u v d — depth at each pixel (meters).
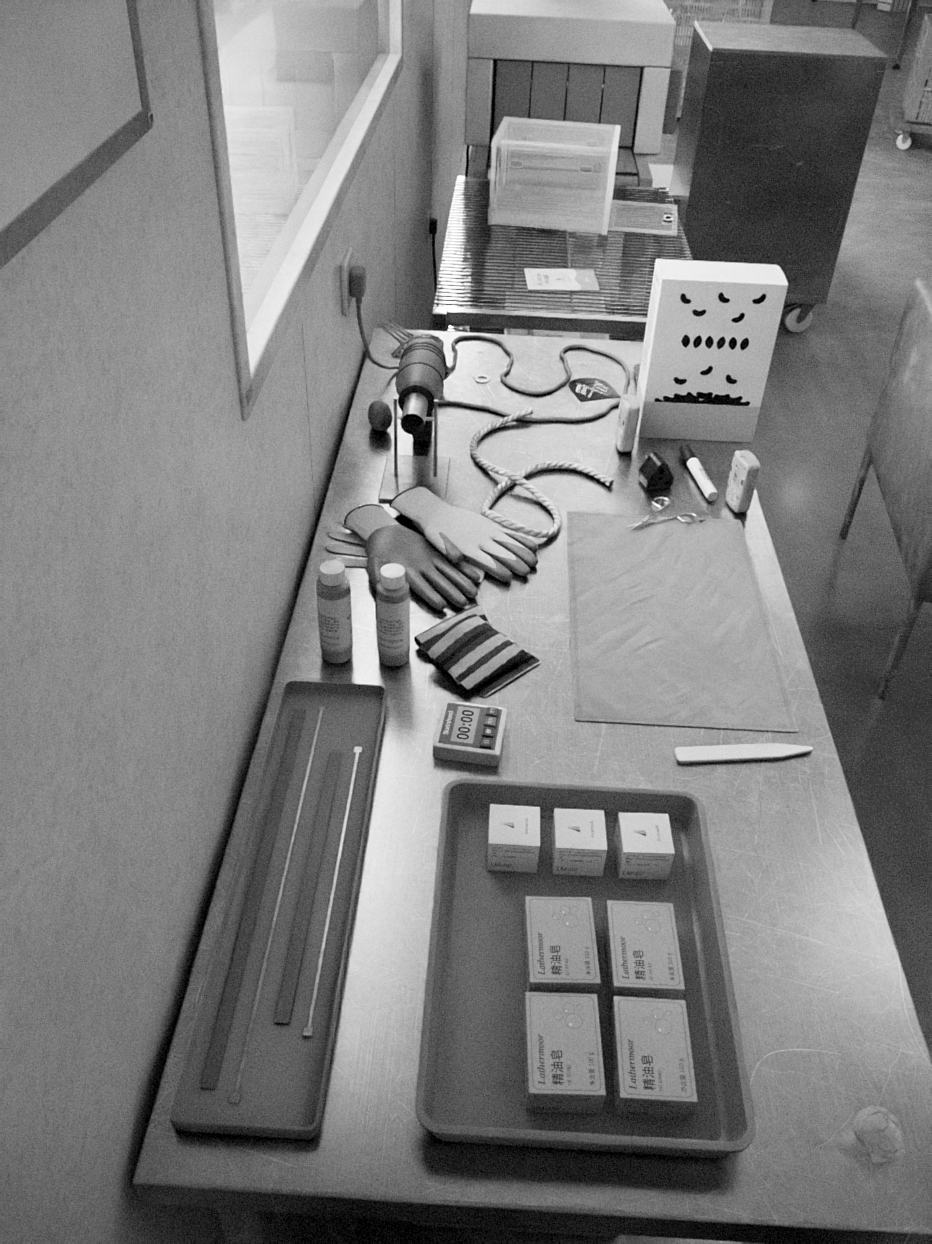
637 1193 0.817
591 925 0.965
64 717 0.658
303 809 1.102
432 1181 0.819
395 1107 0.863
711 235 3.692
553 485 1.623
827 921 1.019
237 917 0.997
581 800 1.096
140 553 0.785
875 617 2.612
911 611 2.225
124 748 0.774
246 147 2.005
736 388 1.687
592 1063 0.861
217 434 0.983
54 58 0.574
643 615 1.378
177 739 0.909
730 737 1.211
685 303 1.602
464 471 1.646
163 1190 0.816
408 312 2.909
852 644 2.527
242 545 1.109
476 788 1.093
